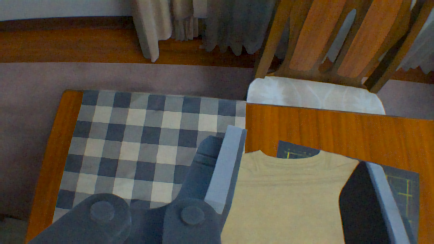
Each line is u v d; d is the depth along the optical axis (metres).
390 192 0.077
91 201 0.057
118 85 1.378
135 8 1.092
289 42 0.746
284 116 0.522
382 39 0.690
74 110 0.512
